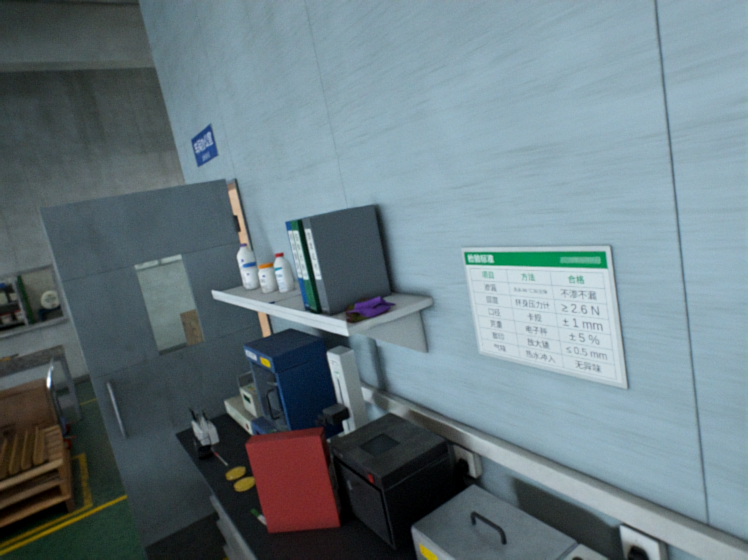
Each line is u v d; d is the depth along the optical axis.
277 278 2.164
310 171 2.011
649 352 1.000
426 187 1.441
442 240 1.441
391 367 1.869
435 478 1.466
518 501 1.454
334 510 1.551
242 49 2.258
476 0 1.132
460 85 1.235
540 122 1.074
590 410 1.157
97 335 2.410
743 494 0.918
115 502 3.624
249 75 2.267
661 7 0.828
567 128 1.025
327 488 1.540
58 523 3.497
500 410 1.419
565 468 1.253
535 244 1.168
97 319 2.409
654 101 0.874
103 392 2.431
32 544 3.305
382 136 1.553
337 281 1.574
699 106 0.819
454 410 1.604
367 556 1.410
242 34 2.218
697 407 0.949
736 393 0.883
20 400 4.571
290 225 1.643
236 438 2.328
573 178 1.042
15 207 6.558
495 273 1.290
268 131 2.249
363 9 1.473
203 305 2.682
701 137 0.828
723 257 0.846
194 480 2.679
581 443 1.204
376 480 1.382
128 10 5.578
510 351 1.317
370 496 1.425
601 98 0.950
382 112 1.523
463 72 1.217
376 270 1.654
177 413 2.623
